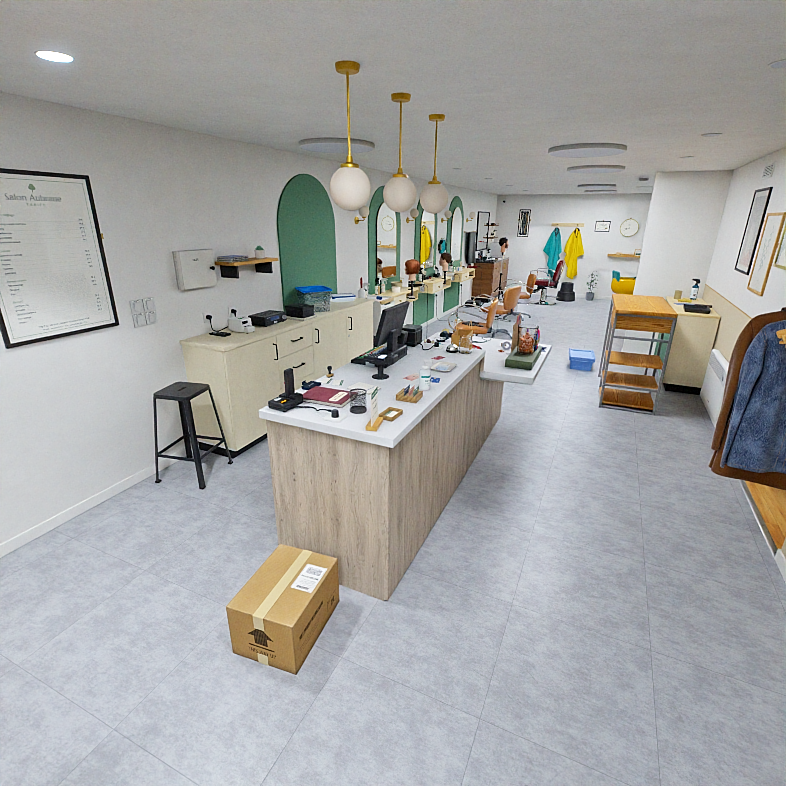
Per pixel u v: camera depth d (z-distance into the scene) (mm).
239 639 1907
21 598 2224
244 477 3273
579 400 4733
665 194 5519
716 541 2672
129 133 2772
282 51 1614
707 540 2679
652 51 1576
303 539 2333
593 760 1583
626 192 9617
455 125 2868
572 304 10080
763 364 1810
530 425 4147
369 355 2580
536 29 1403
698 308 4967
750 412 1858
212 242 3470
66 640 2007
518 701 1774
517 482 3248
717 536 2714
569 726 1688
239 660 1925
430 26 1390
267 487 3156
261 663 1913
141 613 2147
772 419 1845
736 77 1851
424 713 1727
